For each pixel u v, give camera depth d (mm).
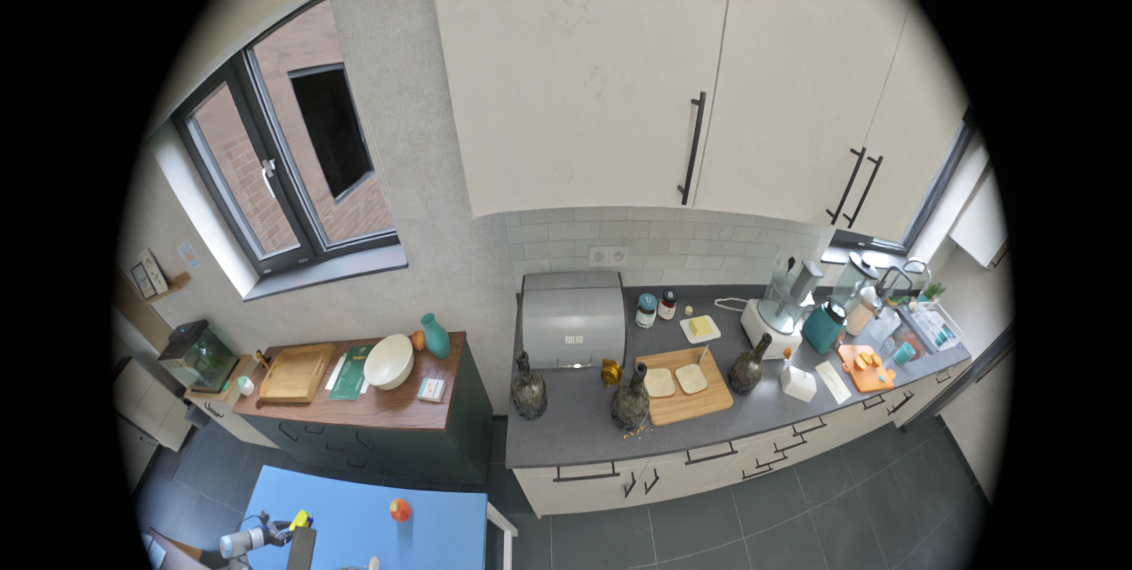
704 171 497
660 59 361
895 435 1422
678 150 471
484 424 1509
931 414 1246
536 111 421
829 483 1342
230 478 1334
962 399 1123
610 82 391
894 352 906
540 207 547
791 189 506
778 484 1418
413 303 1128
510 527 1214
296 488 803
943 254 948
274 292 960
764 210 549
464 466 1243
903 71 259
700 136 449
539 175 502
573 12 315
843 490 1286
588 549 1324
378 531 756
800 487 1374
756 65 345
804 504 1301
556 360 929
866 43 257
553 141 459
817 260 1048
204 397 1011
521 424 830
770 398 834
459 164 772
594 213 916
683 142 460
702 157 481
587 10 313
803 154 445
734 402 839
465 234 939
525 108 416
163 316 909
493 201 530
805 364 913
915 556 842
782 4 263
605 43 348
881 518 1086
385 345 1109
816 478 1386
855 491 1257
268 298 997
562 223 936
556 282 960
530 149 466
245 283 974
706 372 903
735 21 301
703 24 314
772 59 332
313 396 1010
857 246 1162
